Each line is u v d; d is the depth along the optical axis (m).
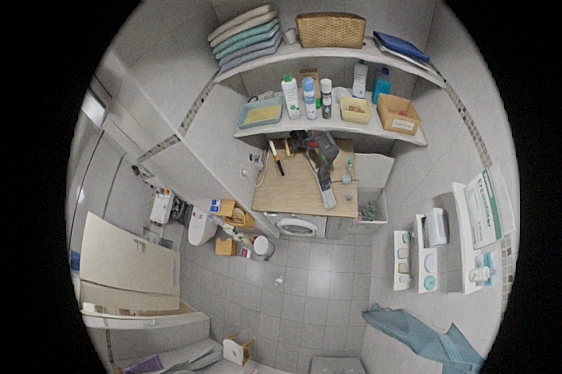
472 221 0.230
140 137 0.417
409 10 0.212
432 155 0.551
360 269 1.676
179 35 0.268
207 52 0.467
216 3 0.333
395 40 0.362
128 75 0.146
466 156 0.279
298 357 1.460
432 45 0.270
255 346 1.589
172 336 1.031
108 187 0.985
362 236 1.796
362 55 0.407
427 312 0.475
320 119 0.750
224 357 1.289
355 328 1.452
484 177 0.162
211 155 0.690
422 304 0.543
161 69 0.267
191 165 0.656
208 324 1.746
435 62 0.309
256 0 0.367
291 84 0.594
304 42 0.445
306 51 0.459
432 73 0.326
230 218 1.287
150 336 0.726
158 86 0.285
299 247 1.923
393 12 0.275
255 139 1.185
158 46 0.204
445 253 0.430
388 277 1.120
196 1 0.234
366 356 1.148
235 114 0.853
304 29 0.388
